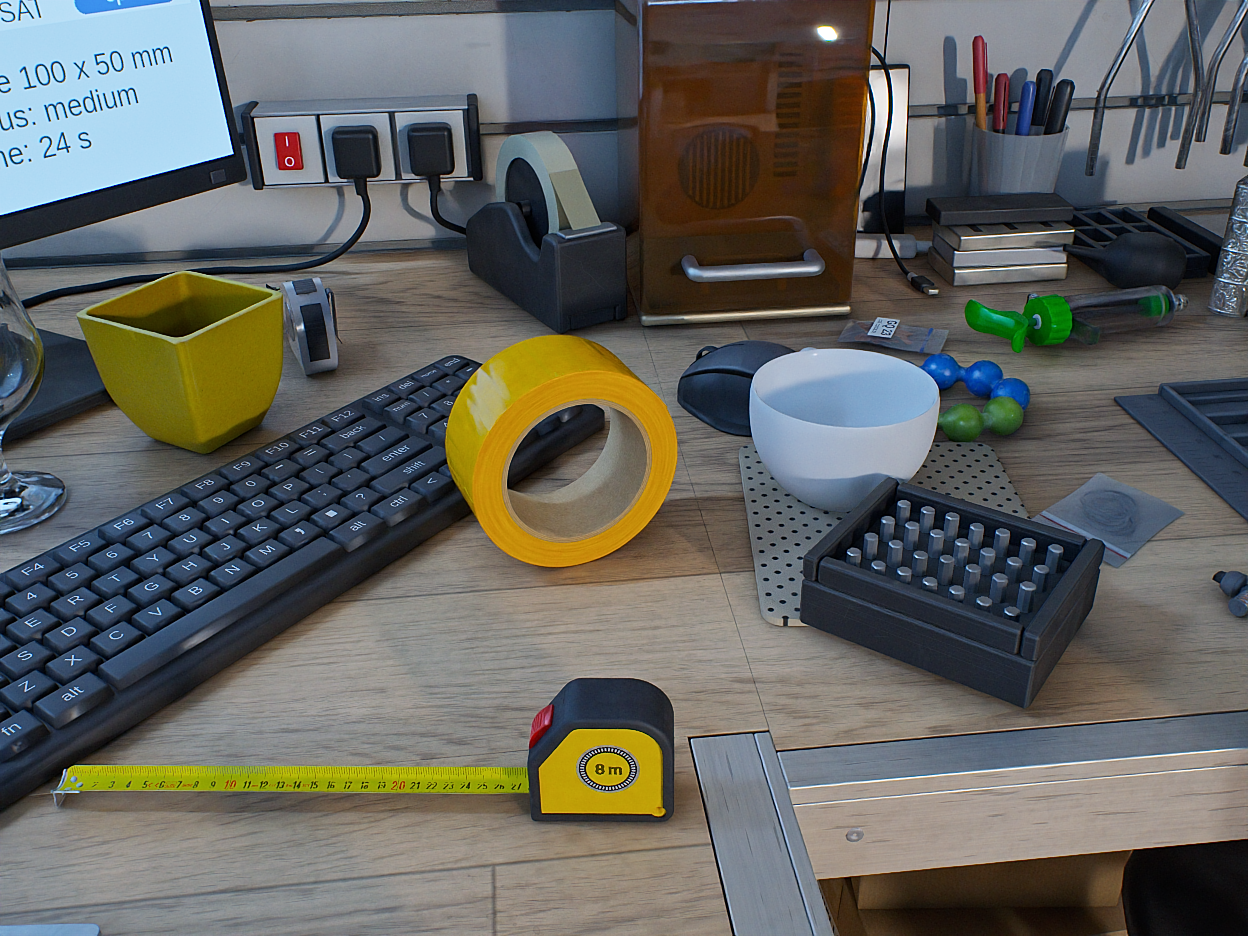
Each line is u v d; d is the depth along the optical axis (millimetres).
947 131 1081
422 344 894
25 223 804
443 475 685
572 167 895
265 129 973
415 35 992
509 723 525
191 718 531
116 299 735
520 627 585
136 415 742
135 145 855
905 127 1055
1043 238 969
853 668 554
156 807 484
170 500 648
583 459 734
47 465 737
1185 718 522
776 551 632
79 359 843
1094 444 741
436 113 980
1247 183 885
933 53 1047
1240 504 671
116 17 825
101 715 514
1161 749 505
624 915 434
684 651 567
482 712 531
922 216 1129
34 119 794
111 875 454
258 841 467
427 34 993
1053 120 1014
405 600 607
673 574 623
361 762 505
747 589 611
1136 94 1085
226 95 907
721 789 488
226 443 759
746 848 460
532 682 549
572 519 639
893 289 979
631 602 602
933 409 633
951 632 526
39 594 575
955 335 894
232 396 732
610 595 608
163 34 855
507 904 439
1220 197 1142
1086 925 1154
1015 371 837
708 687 544
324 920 434
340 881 449
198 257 1072
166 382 703
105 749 514
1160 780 509
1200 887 834
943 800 501
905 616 537
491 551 645
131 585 586
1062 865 1141
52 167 810
